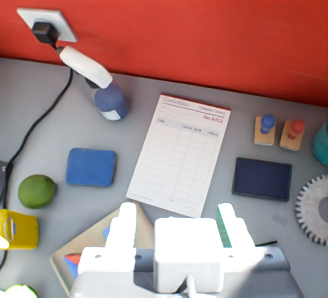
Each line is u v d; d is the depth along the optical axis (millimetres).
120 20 543
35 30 573
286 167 608
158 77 711
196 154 640
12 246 545
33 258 628
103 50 653
